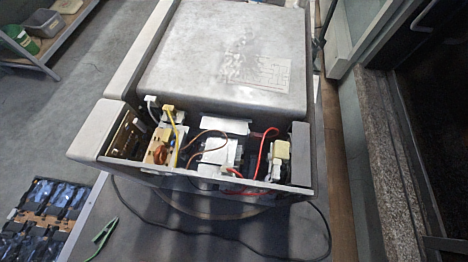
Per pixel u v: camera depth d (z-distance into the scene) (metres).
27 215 1.155
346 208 0.503
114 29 2.191
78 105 1.695
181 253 0.446
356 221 0.481
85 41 2.087
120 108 0.274
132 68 0.308
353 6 0.671
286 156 0.259
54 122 1.611
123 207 0.490
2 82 1.800
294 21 0.394
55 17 1.838
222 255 0.446
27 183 1.374
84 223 0.471
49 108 1.675
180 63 0.332
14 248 1.076
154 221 0.476
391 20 0.462
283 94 0.304
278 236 0.466
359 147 0.515
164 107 0.297
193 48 0.350
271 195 0.381
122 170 0.297
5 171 1.411
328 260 0.445
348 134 0.580
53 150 1.494
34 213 1.148
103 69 1.900
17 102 1.698
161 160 0.272
